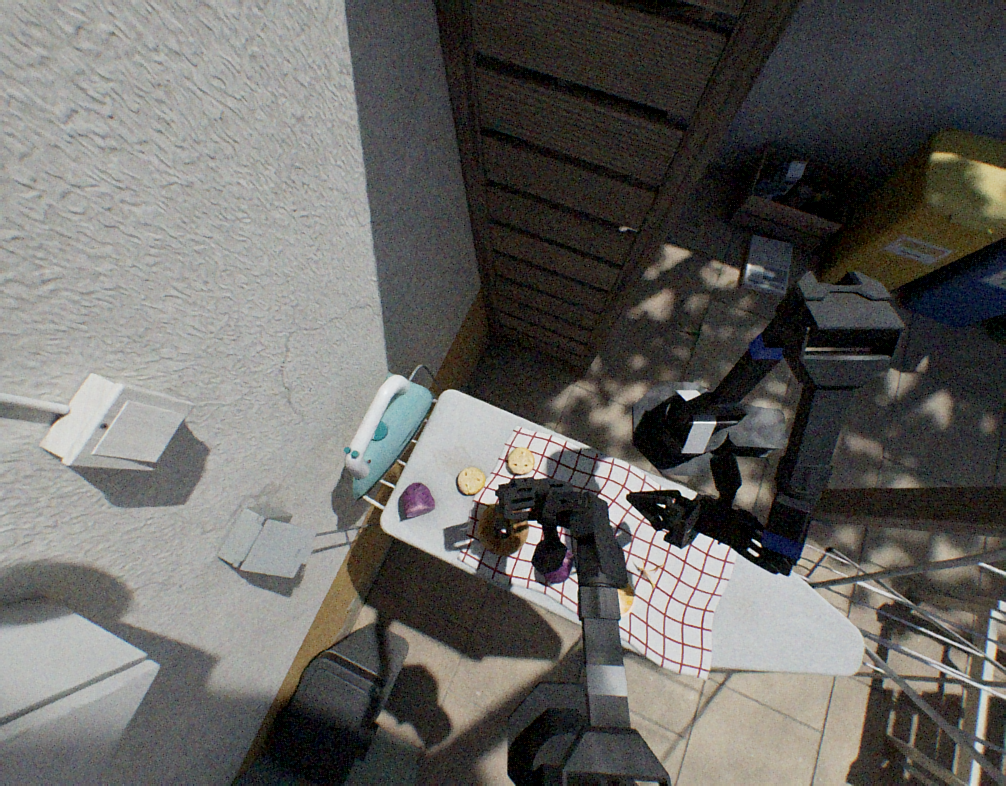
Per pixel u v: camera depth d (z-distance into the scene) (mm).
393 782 1244
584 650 429
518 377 1763
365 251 652
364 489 795
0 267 270
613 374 1757
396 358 933
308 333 599
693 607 737
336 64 457
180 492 490
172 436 394
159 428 380
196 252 391
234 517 606
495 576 757
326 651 1193
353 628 1532
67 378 331
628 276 959
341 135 506
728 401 632
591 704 390
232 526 610
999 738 1402
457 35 594
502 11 541
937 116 1494
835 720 1425
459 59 628
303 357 610
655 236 803
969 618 1494
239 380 508
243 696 880
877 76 1460
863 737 1411
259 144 408
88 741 316
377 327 789
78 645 343
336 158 513
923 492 1098
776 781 1386
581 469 803
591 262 971
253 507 641
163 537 493
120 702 332
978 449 1644
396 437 786
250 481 608
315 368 650
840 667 709
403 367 993
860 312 397
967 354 1744
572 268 1027
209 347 447
